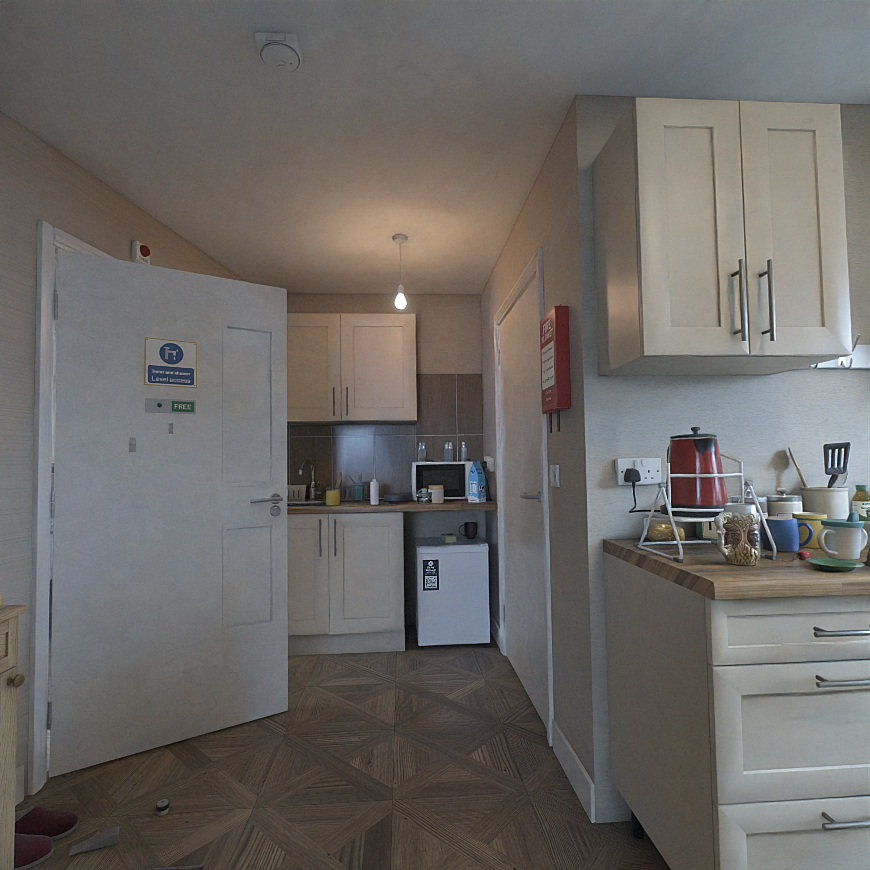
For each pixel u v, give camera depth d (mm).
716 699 1091
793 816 1091
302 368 3388
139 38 1484
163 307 2183
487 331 3554
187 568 2191
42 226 1907
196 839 1593
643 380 1711
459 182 2276
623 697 1537
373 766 1961
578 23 1456
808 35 1509
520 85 1693
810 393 1749
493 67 1614
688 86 1709
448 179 2251
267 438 2419
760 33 1500
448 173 2204
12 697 1397
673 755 1254
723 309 1403
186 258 2811
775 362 1515
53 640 1930
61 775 1934
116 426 2071
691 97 1762
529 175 2229
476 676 2766
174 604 2157
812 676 1107
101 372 2051
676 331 1392
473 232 2776
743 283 1366
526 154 2075
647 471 1673
